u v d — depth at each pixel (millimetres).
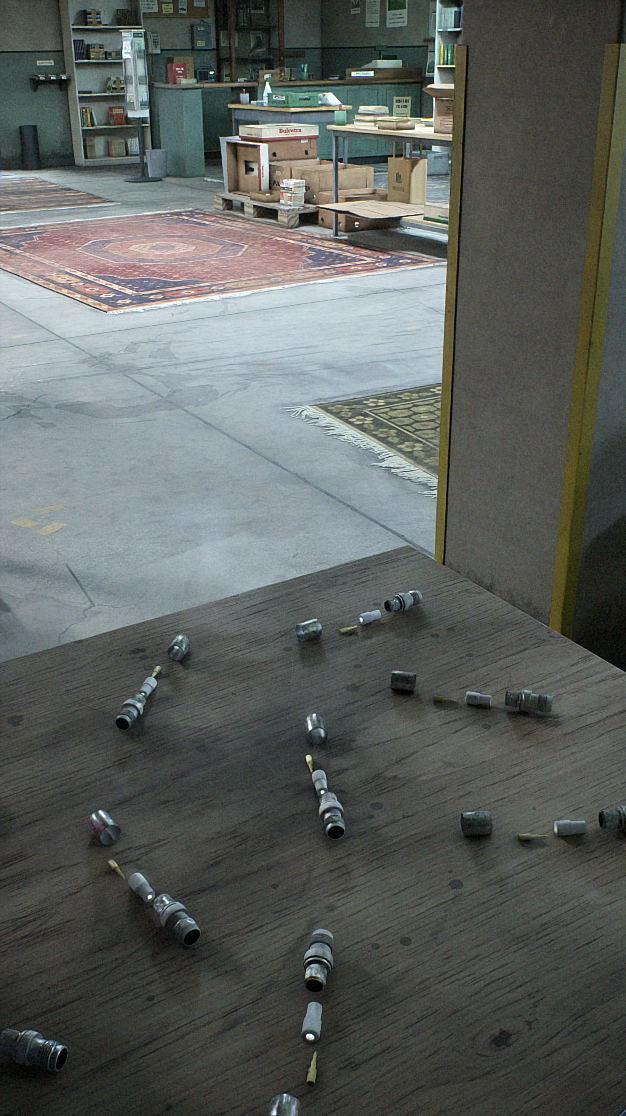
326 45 13761
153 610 2489
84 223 8220
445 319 2147
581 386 1868
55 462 3399
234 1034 436
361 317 5205
